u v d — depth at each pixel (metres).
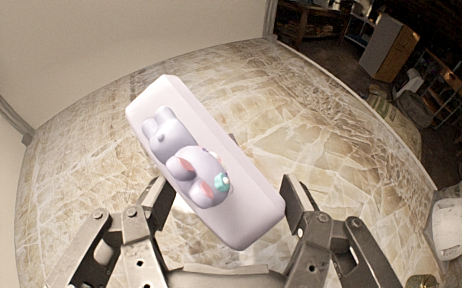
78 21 0.275
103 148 0.340
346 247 0.058
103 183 0.289
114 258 0.055
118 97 0.453
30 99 0.299
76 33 0.298
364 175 0.311
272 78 0.506
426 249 0.175
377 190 0.287
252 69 0.534
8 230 0.136
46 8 0.170
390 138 0.380
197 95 0.447
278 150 0.349
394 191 0.281
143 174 0.308
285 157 0.339
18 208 0.199
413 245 0.193
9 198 0.184
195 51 0.619
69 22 0.256
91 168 0.307
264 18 0.639
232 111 0.412
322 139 0.369
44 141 0.345
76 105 0.443
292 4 1.752
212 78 0.497
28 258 0.137
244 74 0.513
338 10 1.874
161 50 0.541
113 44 0.412
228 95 0.448
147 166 0.319
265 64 0.559
